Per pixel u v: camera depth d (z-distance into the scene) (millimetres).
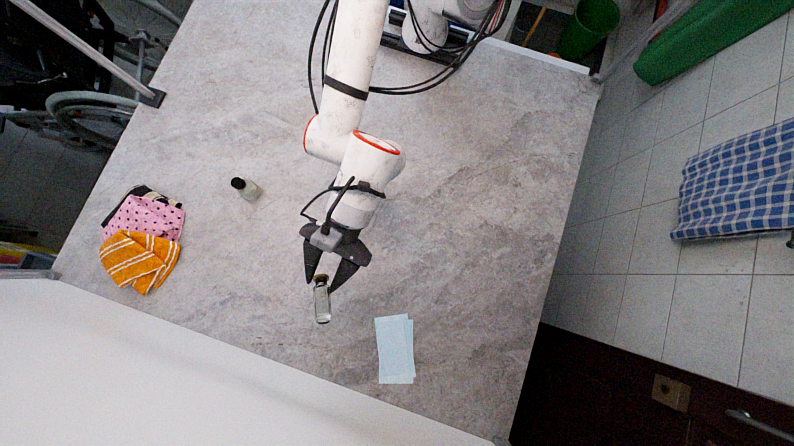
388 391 761
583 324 1269
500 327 789
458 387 765
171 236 796
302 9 936
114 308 747
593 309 1239
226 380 601
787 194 648
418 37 788
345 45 427
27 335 522
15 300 622
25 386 412
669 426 652
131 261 755
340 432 562
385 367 763
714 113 975
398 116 882
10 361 448
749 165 748
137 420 421
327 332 783
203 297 794
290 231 824
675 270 931
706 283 826
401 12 903
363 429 599
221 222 826
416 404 757
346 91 455
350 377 766
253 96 887
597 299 1235
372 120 879
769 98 821
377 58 911
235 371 649
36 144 1808
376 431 608
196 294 795
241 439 455
